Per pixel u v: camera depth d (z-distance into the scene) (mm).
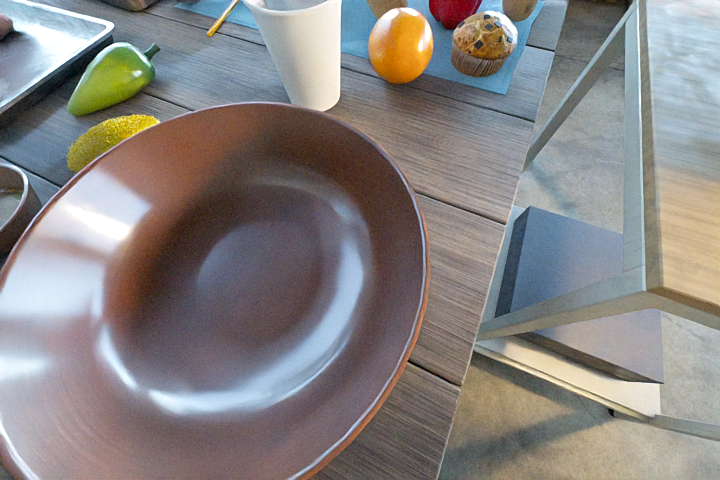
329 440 116
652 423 679
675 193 260
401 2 376
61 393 140
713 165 273
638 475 744
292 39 235
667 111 308
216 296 204
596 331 676
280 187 237
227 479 118
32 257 159
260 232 227
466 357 198
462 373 194
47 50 373
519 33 375
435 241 240
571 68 1517
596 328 679
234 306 200
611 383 713
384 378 125
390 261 182
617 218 1095
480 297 217
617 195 1143
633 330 675
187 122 203
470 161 278
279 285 207
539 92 322
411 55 282
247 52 369
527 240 788
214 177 229
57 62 361
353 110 315
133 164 196
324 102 305
